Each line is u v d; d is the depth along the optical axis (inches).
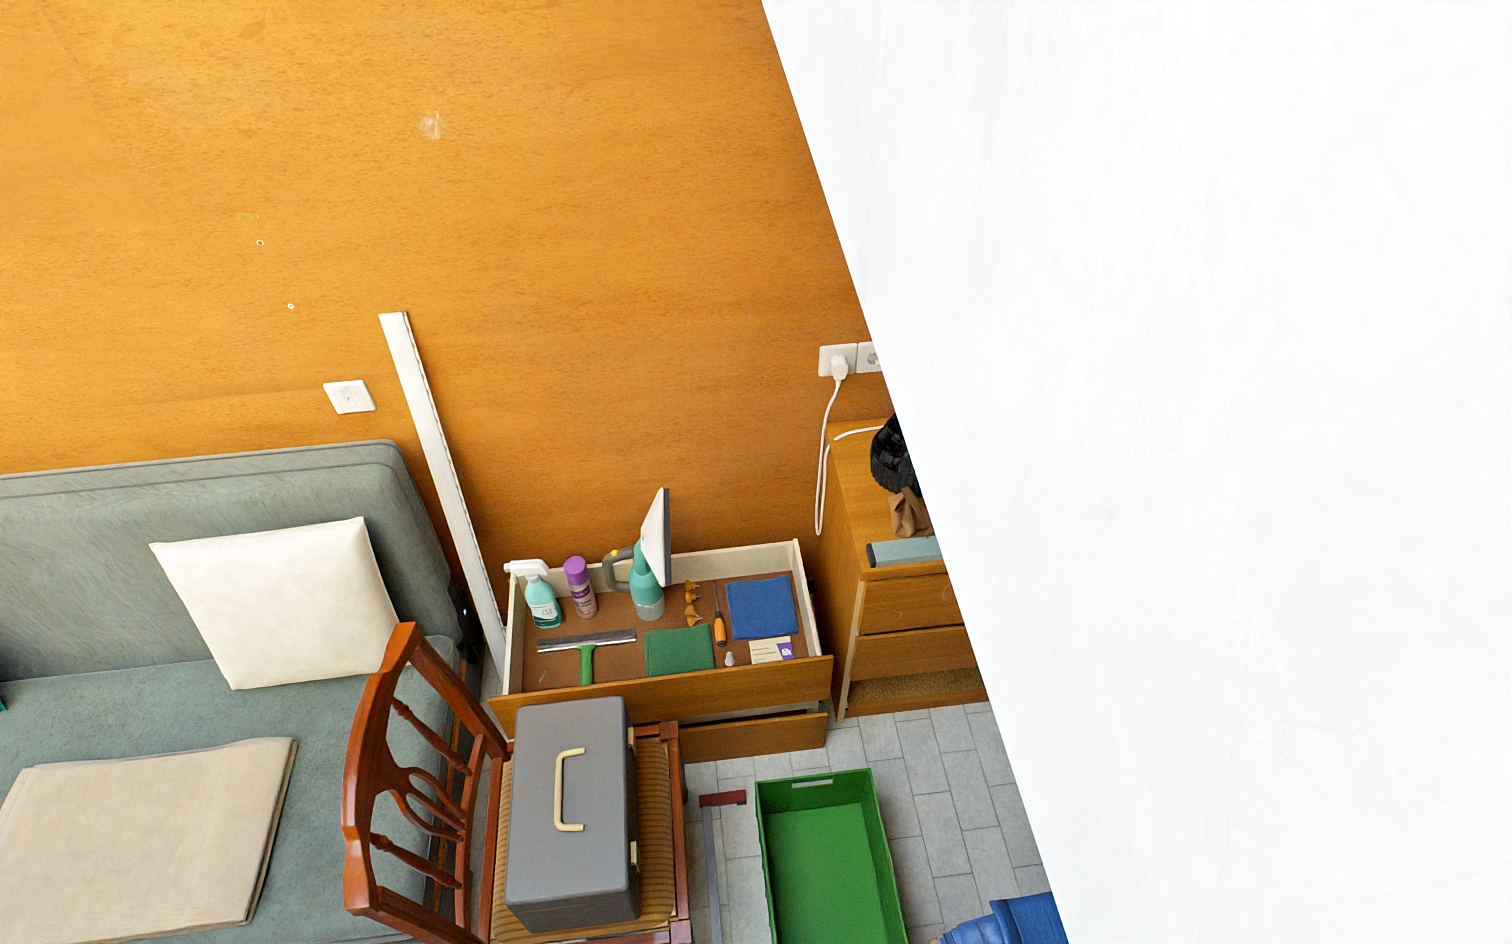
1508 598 2.34
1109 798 4.89
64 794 67.98
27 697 75.48
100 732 74.45
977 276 6.20
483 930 62.41
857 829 82.61
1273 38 3.02
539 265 62.92
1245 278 3.29
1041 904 46.03
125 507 66.50
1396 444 2.67
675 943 61.61
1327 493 2.98
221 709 75.13
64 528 66.76
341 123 53.44
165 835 66.26
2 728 73.88
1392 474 2.69
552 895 55.37
